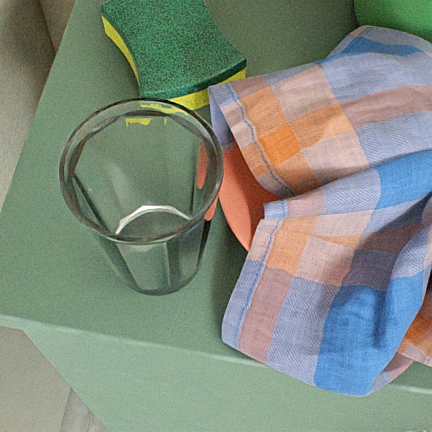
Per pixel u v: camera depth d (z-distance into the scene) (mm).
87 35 480
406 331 359
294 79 361
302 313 370
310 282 378
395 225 366
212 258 407
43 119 450
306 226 352
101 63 469
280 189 359
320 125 343
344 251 381
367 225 354
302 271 382
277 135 350
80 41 478
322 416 537
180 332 388
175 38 443
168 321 391
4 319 394
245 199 403
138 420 716
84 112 452
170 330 388
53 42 859
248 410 565
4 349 869
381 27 428
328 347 356
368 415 507
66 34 480
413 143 337
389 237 371
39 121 449
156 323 390
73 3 787
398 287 340
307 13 487
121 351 465
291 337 367
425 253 337
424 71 363
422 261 339
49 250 410
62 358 519
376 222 353
